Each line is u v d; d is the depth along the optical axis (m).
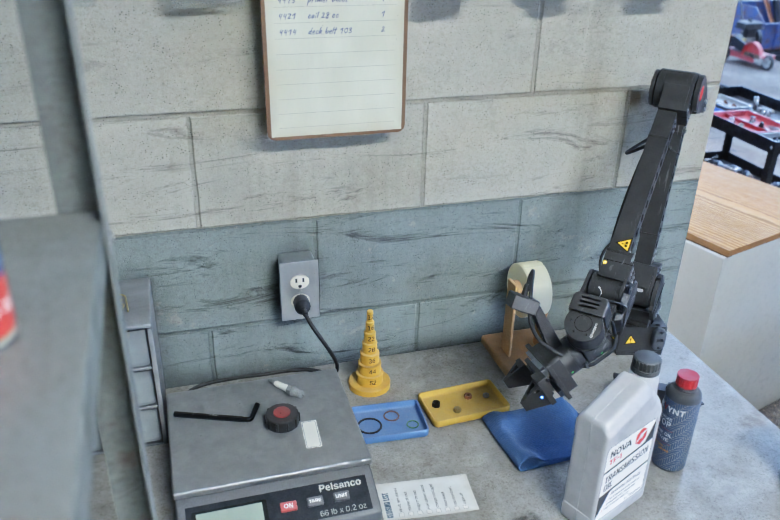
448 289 1.533
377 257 1.453
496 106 1.382
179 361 1.431
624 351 1.576
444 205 1.443
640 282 1.487
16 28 1.107
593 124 1.457
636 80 1.441
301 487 1.155
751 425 1.385
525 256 1.551
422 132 1.363
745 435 1.360
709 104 1.513
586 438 1.089
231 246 1.357
